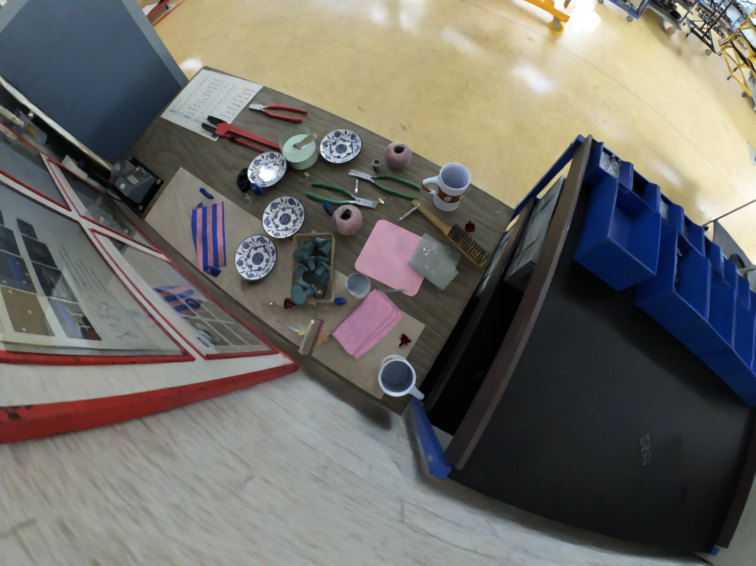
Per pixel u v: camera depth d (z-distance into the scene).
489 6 2.370
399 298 0.829
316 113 0.966
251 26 2.244
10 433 0.067
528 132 1.970
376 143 0.939
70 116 0.641
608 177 0.630
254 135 0.928
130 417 0.198
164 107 0.988
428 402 0.875
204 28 2.278
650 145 2.029
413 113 1.972
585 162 0.665
